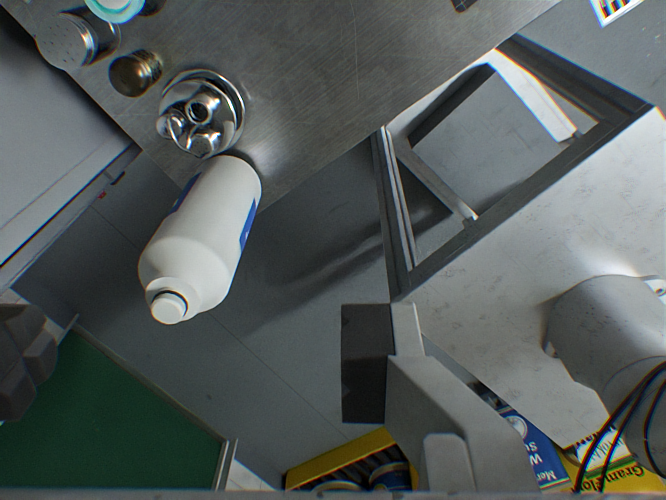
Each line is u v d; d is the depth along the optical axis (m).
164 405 2.157
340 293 1.853
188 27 0.549
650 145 0.580
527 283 0.687
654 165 0.593
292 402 2.170
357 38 0.551
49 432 1.683
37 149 0.533
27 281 1.821
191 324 1.949
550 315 0.713
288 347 2.001
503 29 0.543
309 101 0.589
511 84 1.298
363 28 0.546
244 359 2.041
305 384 2.109
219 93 0.546
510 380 0.786
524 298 0.700
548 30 1.364
